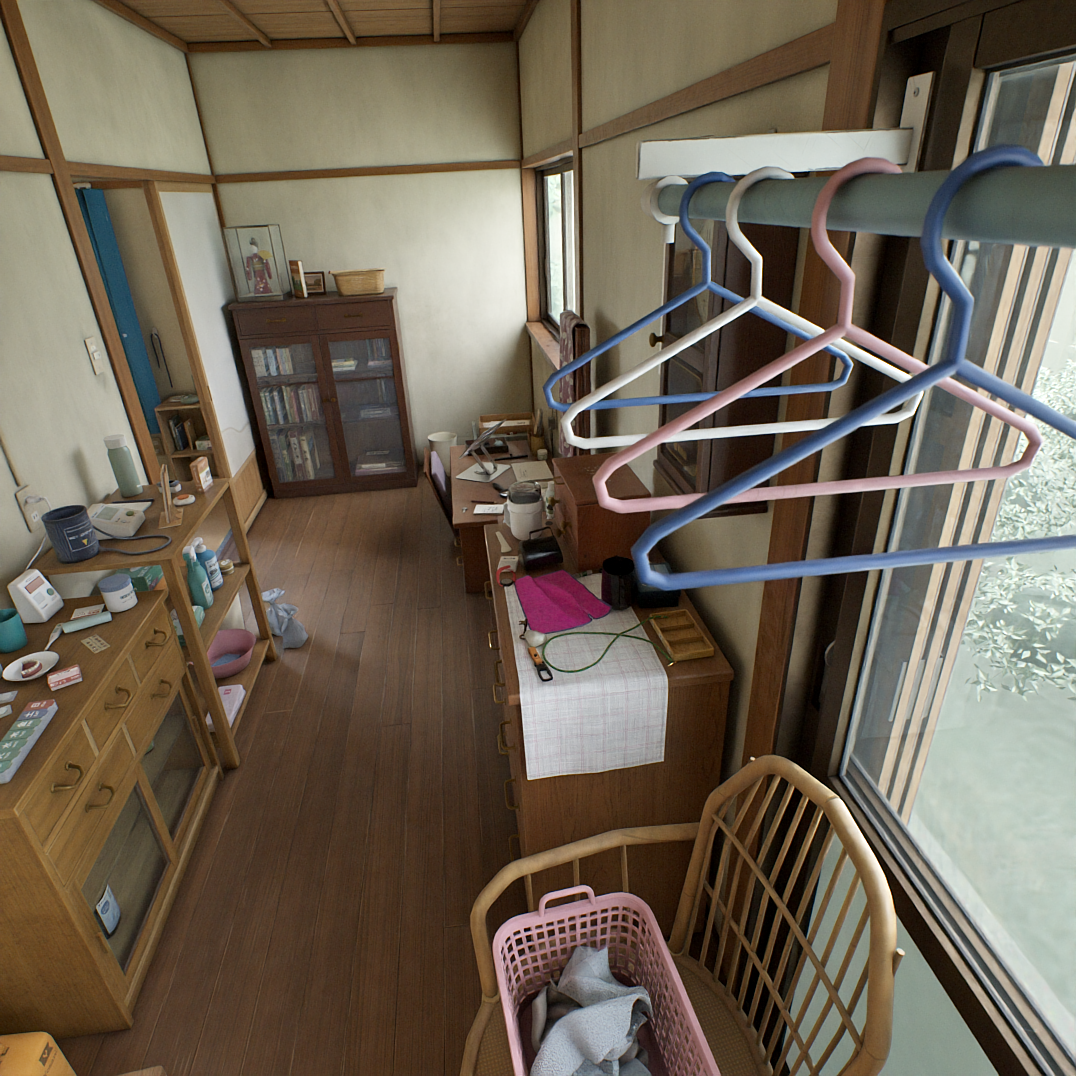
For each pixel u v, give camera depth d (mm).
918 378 354
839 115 904
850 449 1031
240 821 2236
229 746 2401
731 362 1141
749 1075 1191
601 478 475
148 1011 1718
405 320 4666
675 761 1542
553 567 1861
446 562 3752
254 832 2194
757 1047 1221
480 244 4508
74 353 2467
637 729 1453
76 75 2665
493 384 4928
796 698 1243
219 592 2592
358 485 4701
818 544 1100
